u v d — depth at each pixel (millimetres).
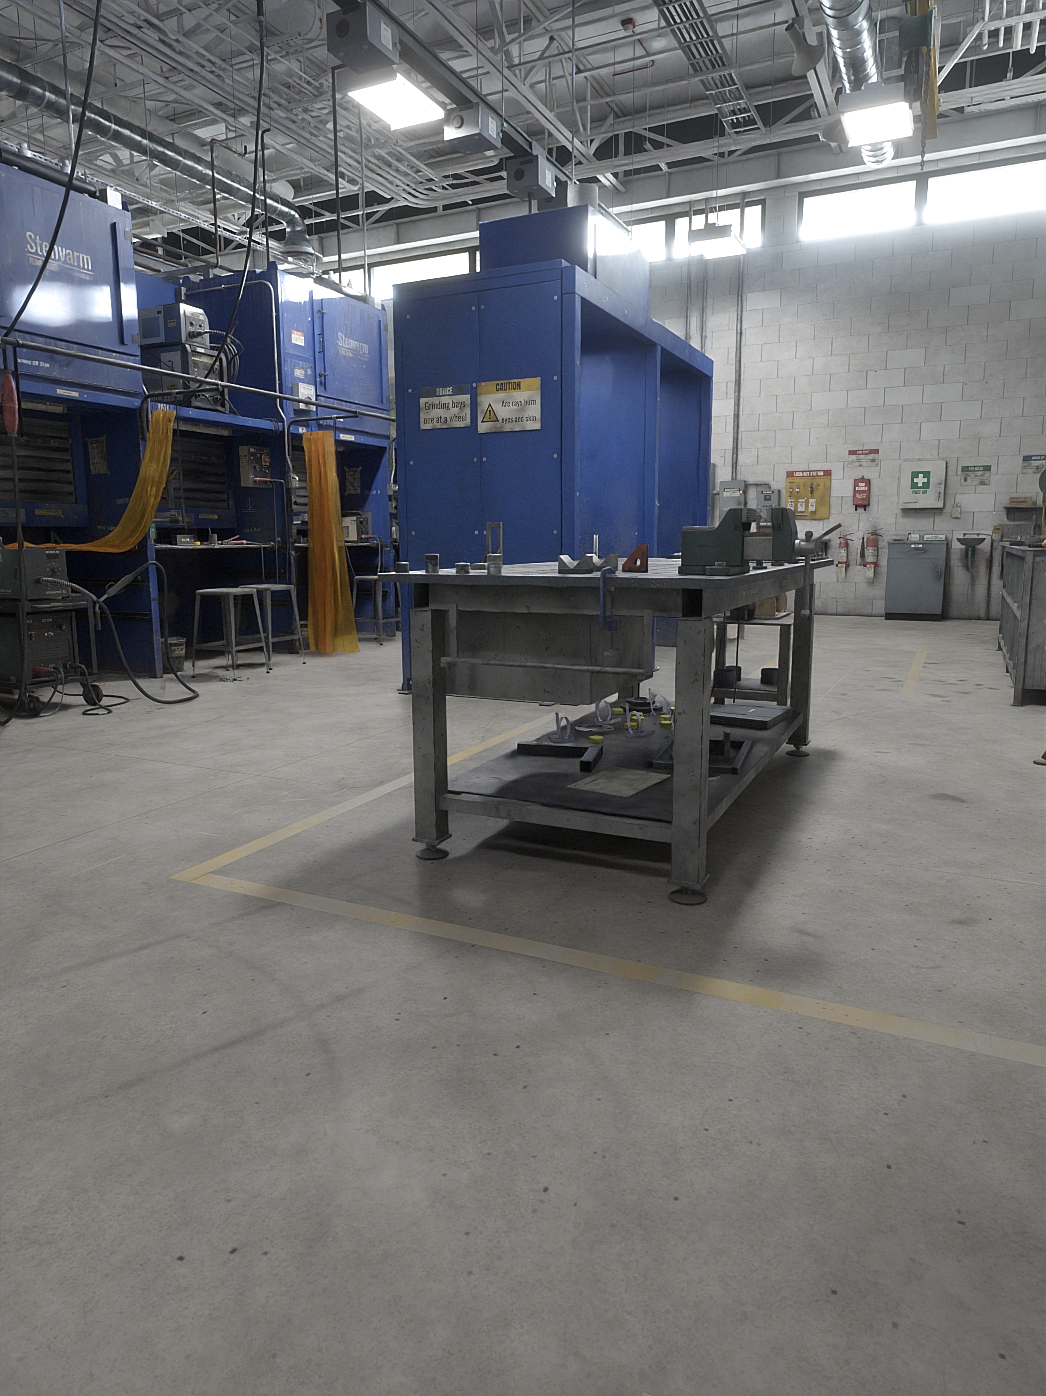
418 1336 1099
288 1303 1147
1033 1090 1580
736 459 11179
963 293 9927
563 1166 1395
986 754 4001
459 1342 1091
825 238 10497
